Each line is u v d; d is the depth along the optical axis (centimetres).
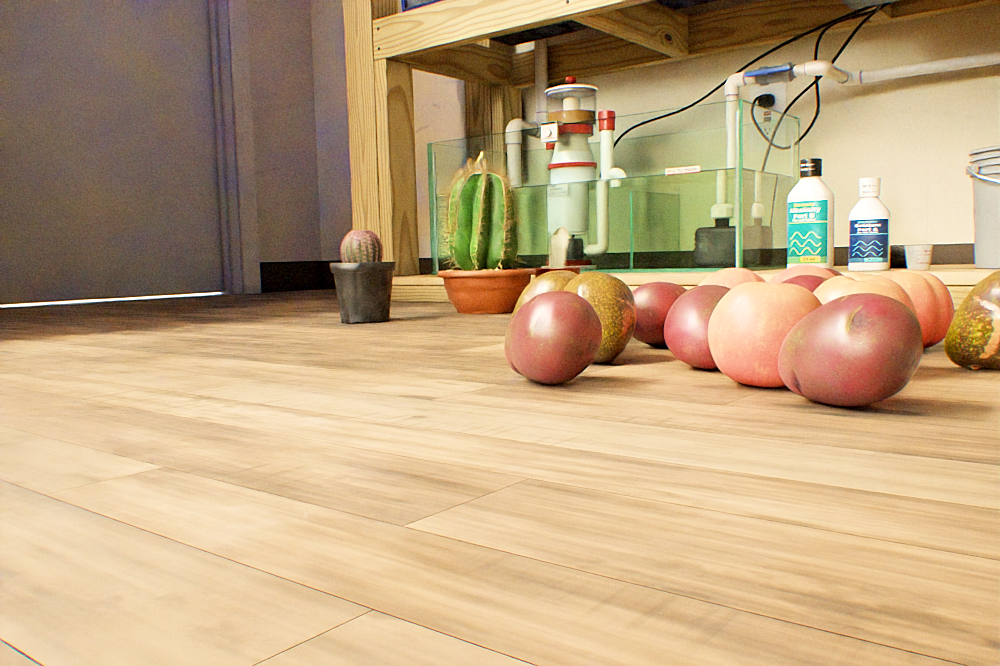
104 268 240.8
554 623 22.7
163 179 253.9
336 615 23.5
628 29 173.3
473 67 213.7
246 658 21.1
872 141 178.9
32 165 224.3
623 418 50.5
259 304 200.3
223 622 23.3
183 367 81.4
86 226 236.3
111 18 239.4
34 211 225.2
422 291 189.6
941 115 170.3
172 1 253.8
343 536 30.3
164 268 255.3
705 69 200.4
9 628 23.2
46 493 37.1
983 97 165.4
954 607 22.9
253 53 267.9
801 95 175.1
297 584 25.9
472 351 88.4
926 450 40.5
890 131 176.5
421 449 43.7
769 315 57.0
